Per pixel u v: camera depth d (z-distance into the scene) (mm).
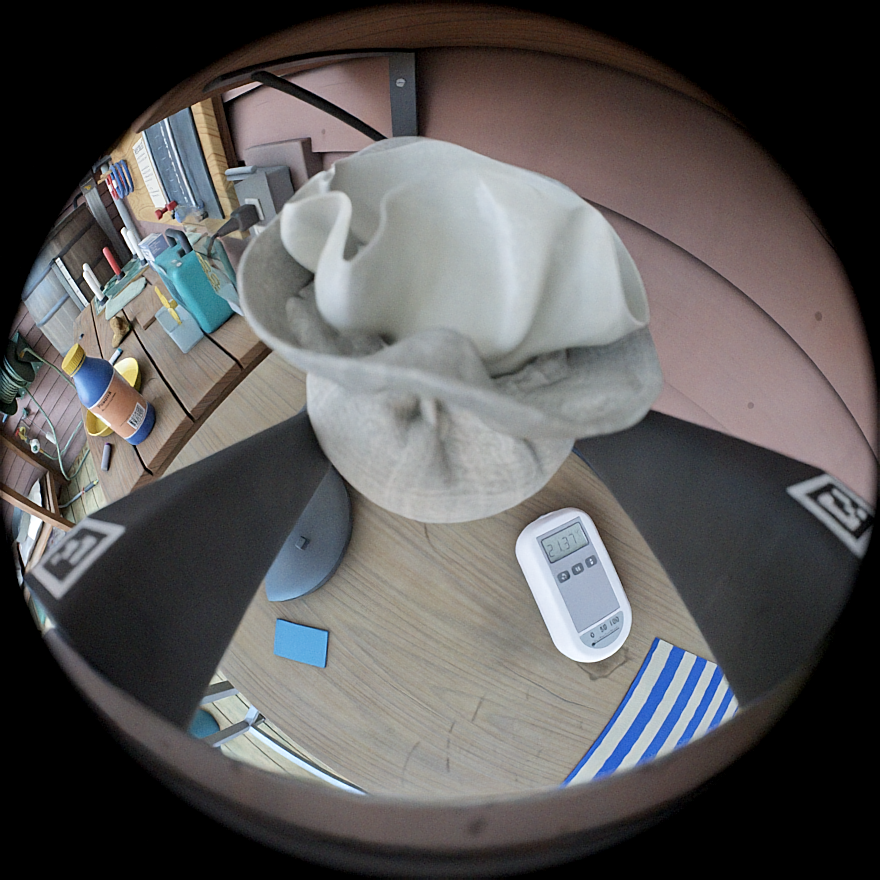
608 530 281
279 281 63
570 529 255
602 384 58
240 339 448
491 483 83
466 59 101
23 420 745
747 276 111
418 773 179
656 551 56
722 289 138
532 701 213
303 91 86
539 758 183
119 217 860
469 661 233
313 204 52
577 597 226
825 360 92
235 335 453
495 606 254
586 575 234
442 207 56
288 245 57
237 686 207
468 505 84
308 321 62
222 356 434
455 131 153
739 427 185
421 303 66
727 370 169
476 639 242
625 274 65
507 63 94
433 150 67
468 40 68
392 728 202
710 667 201
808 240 62
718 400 188
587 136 115
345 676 224
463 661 233
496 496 84
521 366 73
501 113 129
